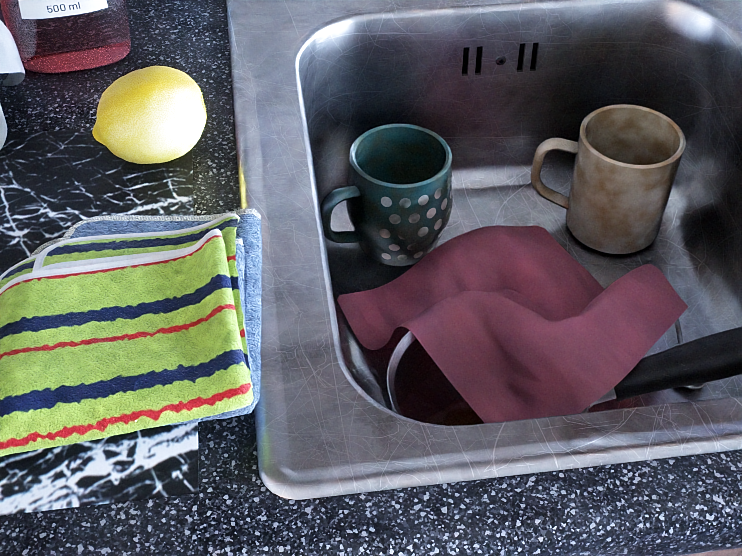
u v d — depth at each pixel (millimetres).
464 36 804
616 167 776
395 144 825
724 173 801
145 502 478
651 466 495
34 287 539
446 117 854
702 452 500
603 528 475
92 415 481
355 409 516
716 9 790
